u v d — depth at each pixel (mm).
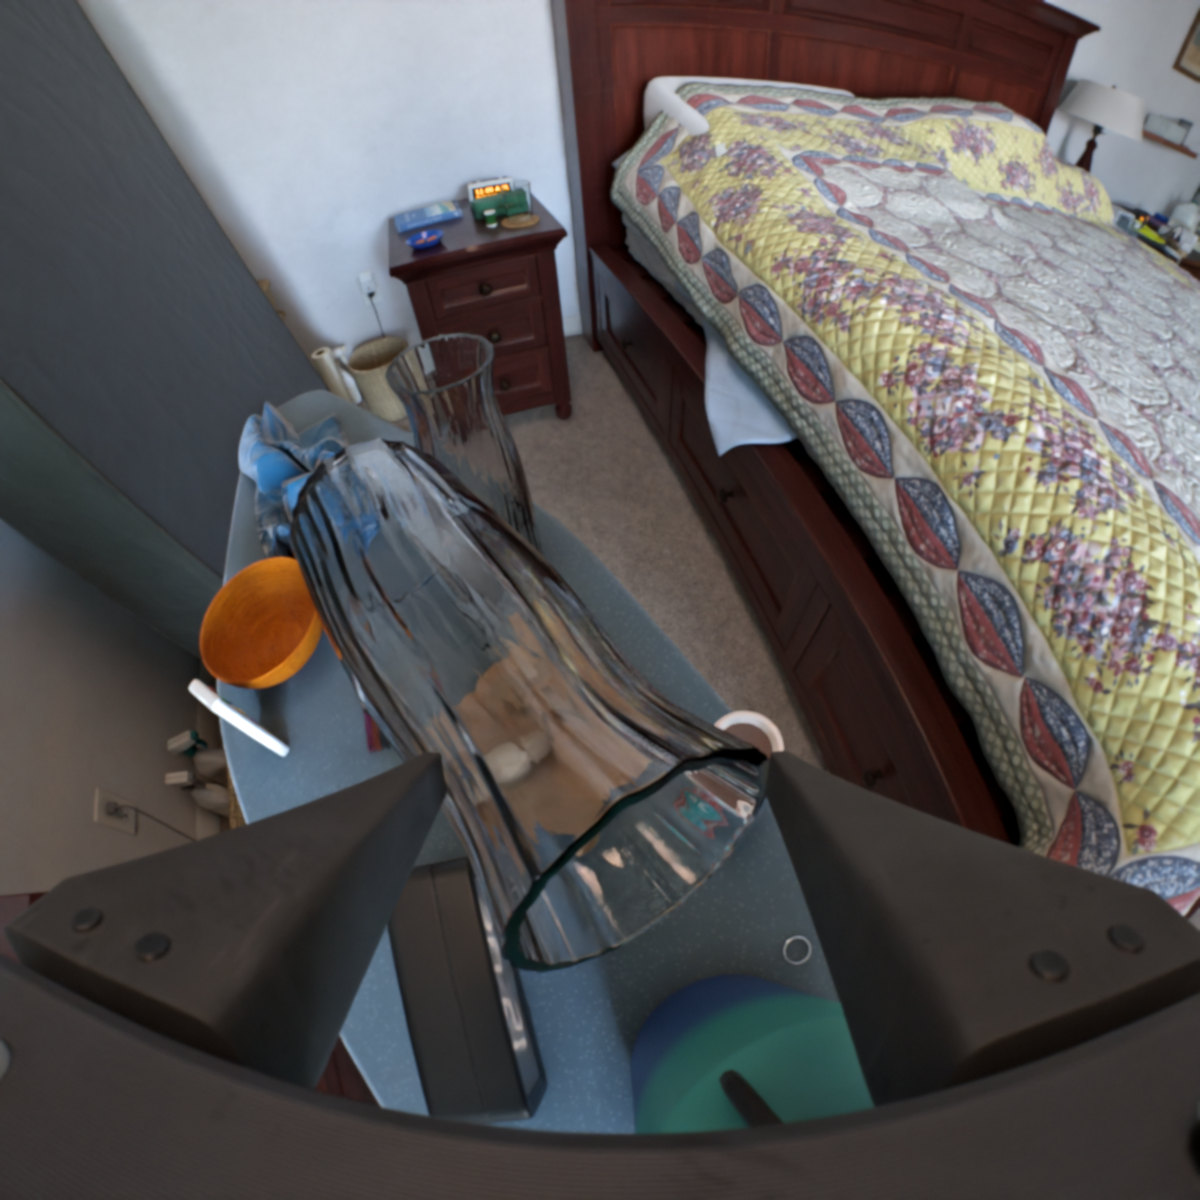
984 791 631
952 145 972
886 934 50
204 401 837
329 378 1662
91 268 543
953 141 966
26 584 690
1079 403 520
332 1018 56
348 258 1502
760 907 320
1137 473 451
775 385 936
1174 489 435
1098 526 432
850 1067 109
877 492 751
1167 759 343
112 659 911
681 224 1037
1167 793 339
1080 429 487
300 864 64
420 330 1317
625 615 441
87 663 828
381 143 1210
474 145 1299
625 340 1585
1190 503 425
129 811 830
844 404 759
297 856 66
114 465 576
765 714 1182
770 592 1136
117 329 605
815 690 1027
